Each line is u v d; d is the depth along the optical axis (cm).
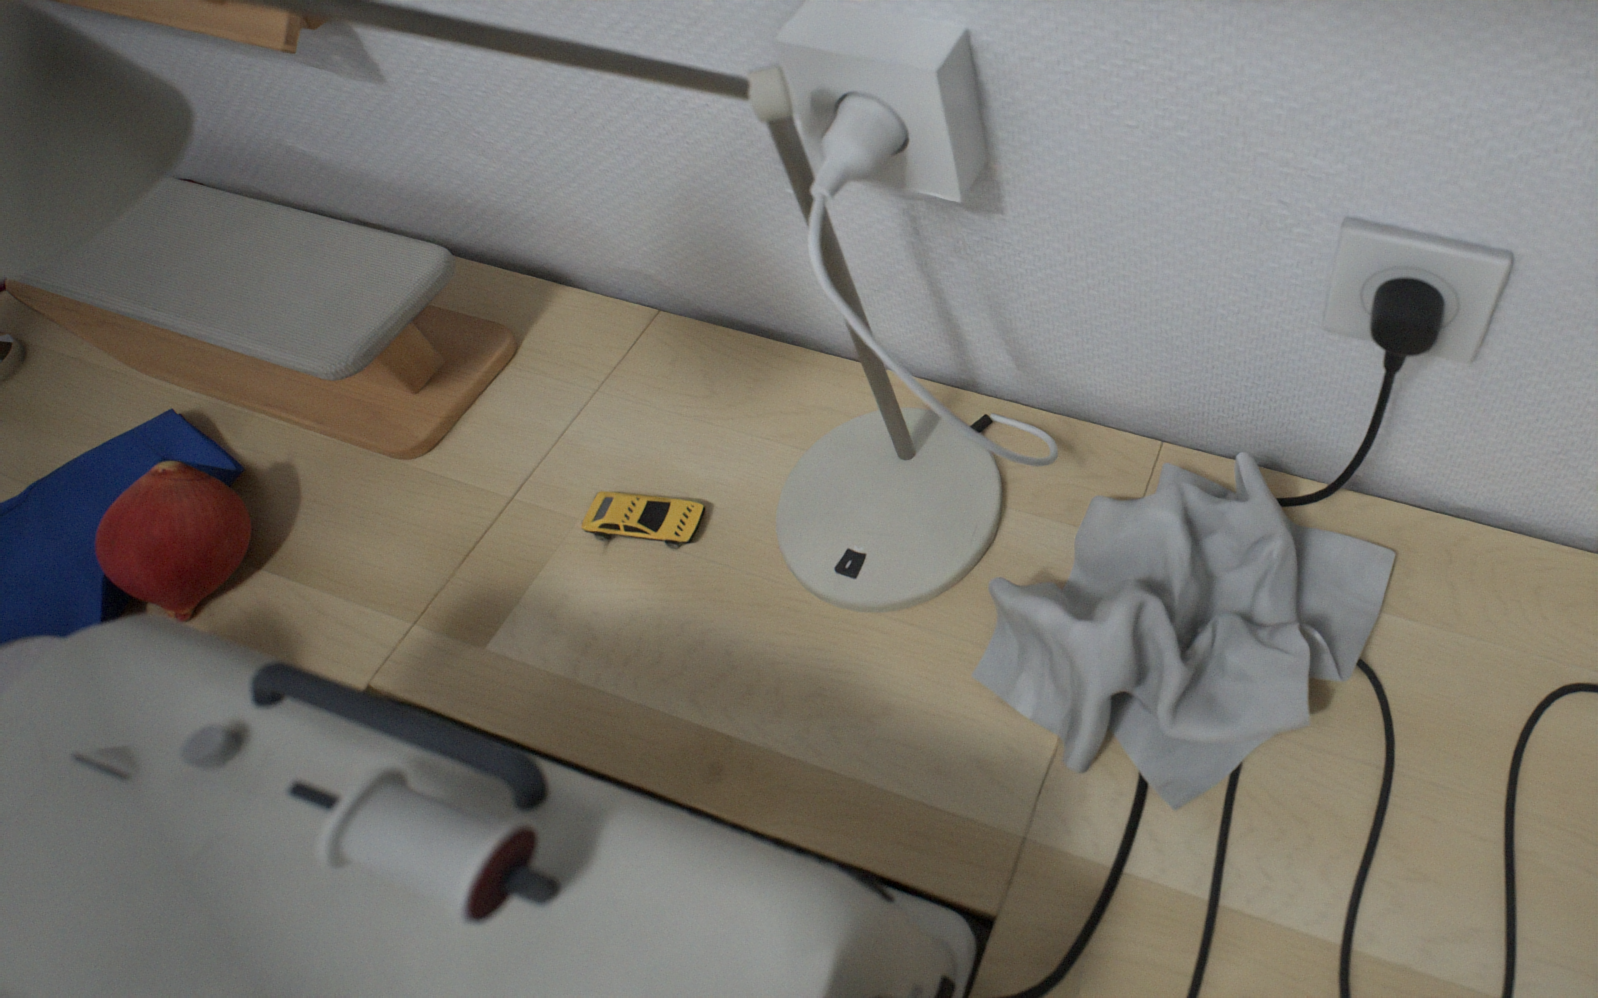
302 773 36.5
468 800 35.9
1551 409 57.9
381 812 31.9
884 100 49.9
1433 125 45.9
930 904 52.2
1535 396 57.5
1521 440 60.8
